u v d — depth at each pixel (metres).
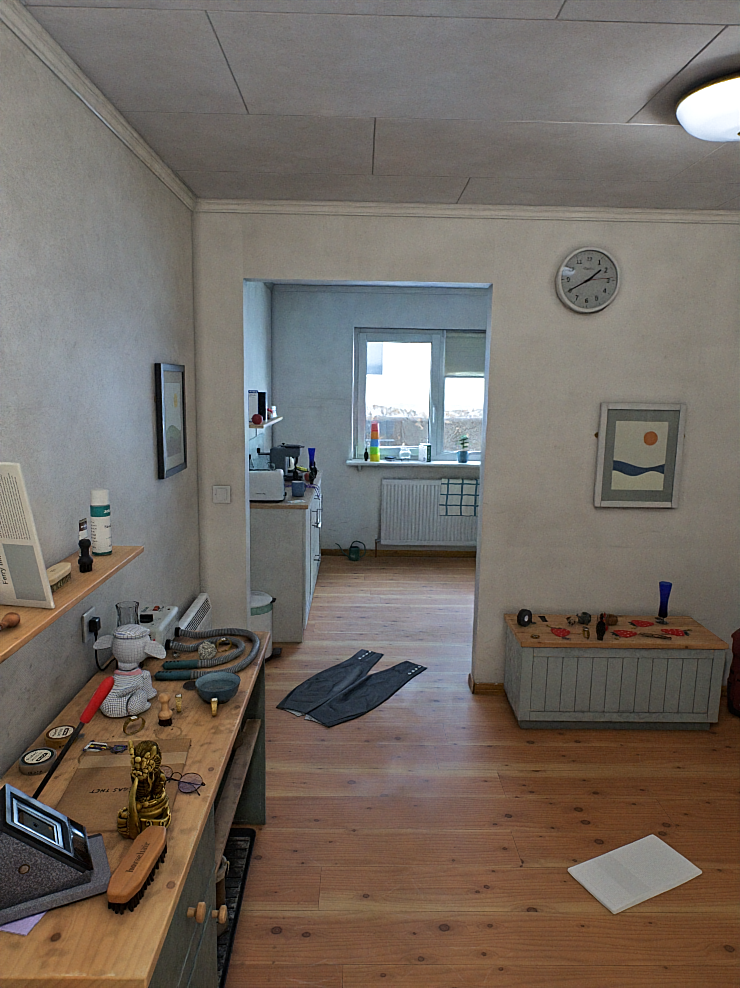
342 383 6.047
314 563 4.929
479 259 3.198
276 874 2.224
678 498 3.398
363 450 6.229
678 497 3.397
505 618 3.425
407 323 5.971
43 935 1.071
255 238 3.169
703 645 3.102
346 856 2.314
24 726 1.631
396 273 3.203
